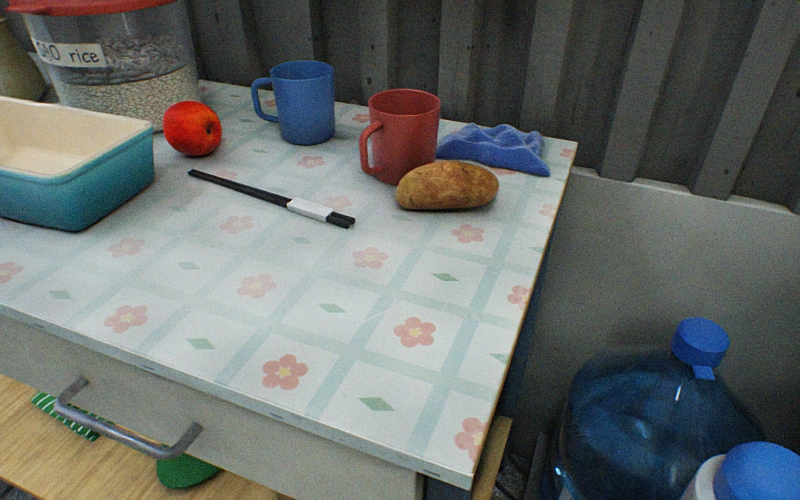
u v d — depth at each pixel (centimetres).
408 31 76.9
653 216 76.7
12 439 99.5
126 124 58.0
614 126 71.6
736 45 63.0
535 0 67.3
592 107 73.4
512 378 98.8
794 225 70.1
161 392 43.7
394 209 57.4
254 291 46.2
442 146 66.9
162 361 39.8
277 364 39.7
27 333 47.3
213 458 47.5
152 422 48.0
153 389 43.9
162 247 51.2
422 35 76.5
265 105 80.6
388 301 45.5
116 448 98.5
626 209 77.6
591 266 85.3
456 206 55.7
